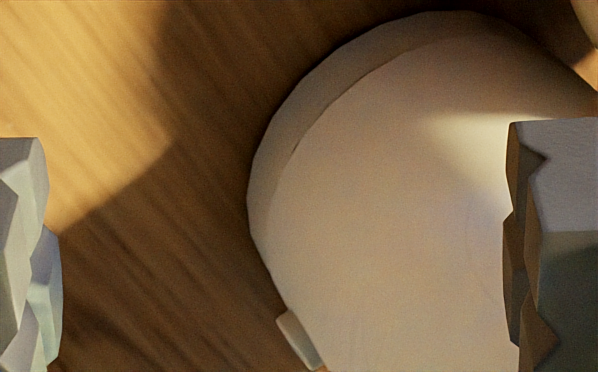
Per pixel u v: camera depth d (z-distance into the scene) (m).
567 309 0.104
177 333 0.311
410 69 0.274
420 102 0.267
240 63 0.282
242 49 0.281
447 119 0.262
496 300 0.233
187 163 0.290
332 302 0.264
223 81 0.283
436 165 0.255
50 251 0.119
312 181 0.273
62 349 0.302
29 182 0.111
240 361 0.322
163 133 0.284
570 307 0.104
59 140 0.276
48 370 0.303
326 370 0.334
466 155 0.254
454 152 0.256
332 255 0.265
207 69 0.280
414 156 0.259
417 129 0.263
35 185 0.112
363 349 0.256
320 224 0.269
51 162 0.278
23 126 0.271
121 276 0.298
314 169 0.274
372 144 0.266
